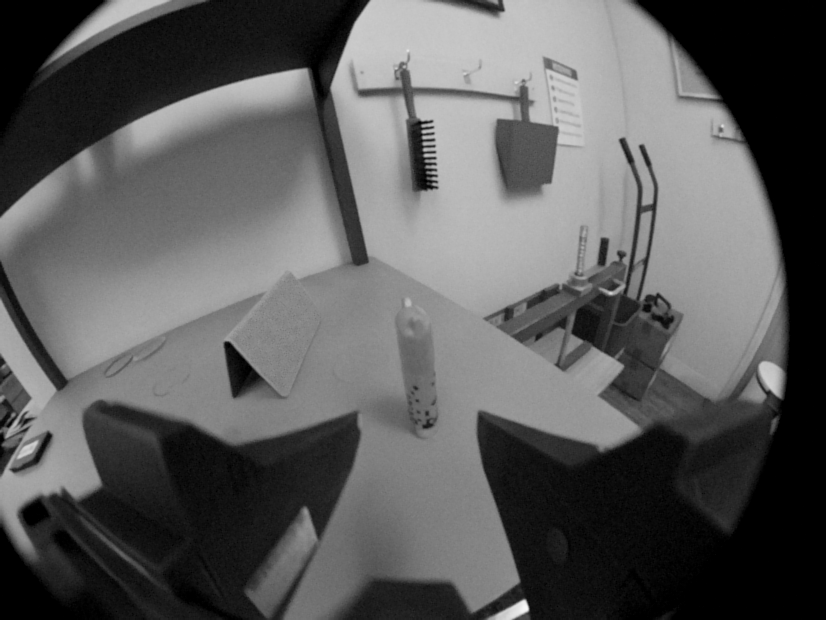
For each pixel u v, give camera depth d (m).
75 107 0.142
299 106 0.419
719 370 0.652
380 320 0.358
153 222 0.409
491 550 0.113
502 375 0.229
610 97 0.656
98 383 0.373
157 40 0.131
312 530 0.058
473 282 0.781
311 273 0.590
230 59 0.239
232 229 0.484
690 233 0.684
